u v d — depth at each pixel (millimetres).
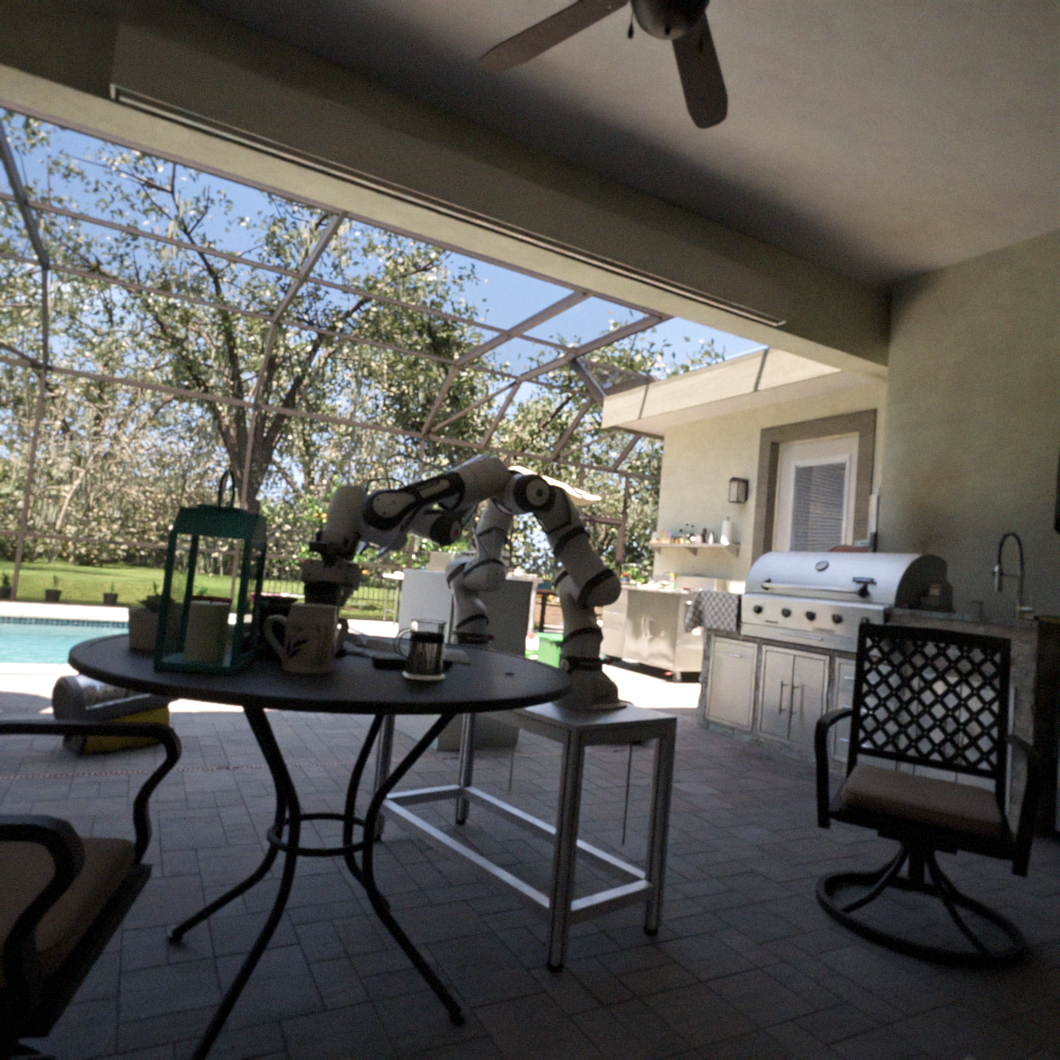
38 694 4071
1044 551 3834
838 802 2152
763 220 4157
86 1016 1395
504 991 1608
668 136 3463
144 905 1838
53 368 9054
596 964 1756
